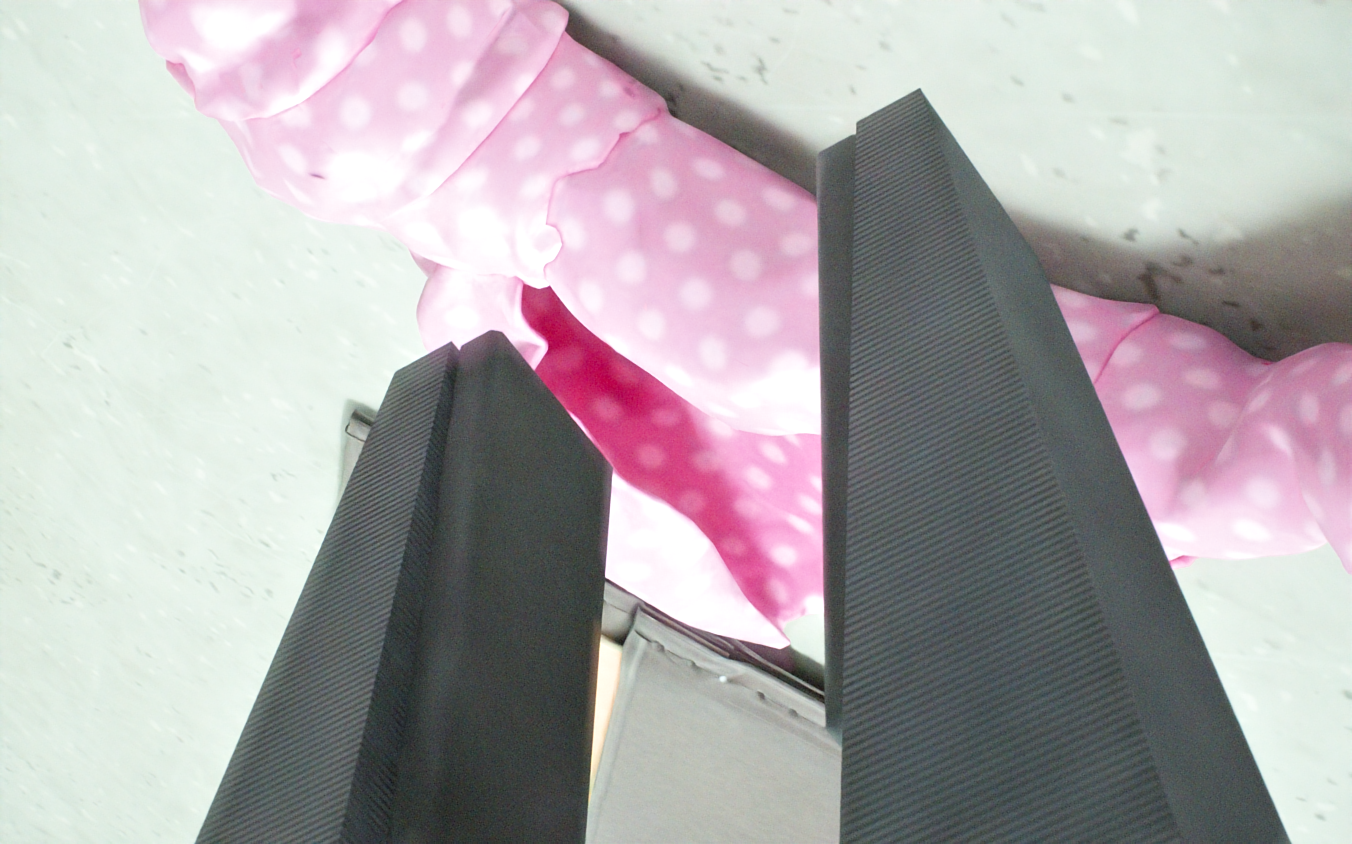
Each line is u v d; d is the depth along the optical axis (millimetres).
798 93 207
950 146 113
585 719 111
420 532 112
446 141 204
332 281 261
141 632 347
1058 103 194
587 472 122
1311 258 193
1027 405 93
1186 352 200
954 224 105
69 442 316
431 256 211
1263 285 197
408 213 207
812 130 209
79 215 276
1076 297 204
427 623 107
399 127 203
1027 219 205
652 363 208
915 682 85
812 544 236
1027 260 115
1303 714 234
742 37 205
